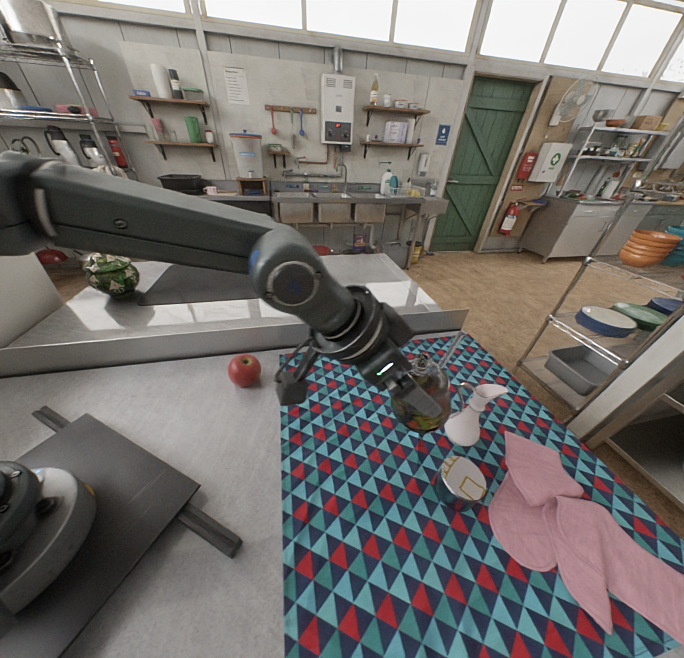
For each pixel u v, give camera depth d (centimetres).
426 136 297.3
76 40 208.8
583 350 173.2
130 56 215.7
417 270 343.0
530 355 203.6
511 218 366.6
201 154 264.3
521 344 215.2
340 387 54.6
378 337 20.0
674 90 325.8
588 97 314.1
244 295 86.2
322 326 18.5
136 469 37.0
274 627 27.0
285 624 27.2
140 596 28.5
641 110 337.2
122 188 14.2
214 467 40.2
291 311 16.5
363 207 283.5
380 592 29.4
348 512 35.8
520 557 32.3
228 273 100.5
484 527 35.0
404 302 87.2
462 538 33.9
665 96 332.5
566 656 26.2
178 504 33.6
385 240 346.8
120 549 29.7
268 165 282.0
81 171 14.1
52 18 179.1
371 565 31.3
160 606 27.9
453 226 388.5
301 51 239.2
